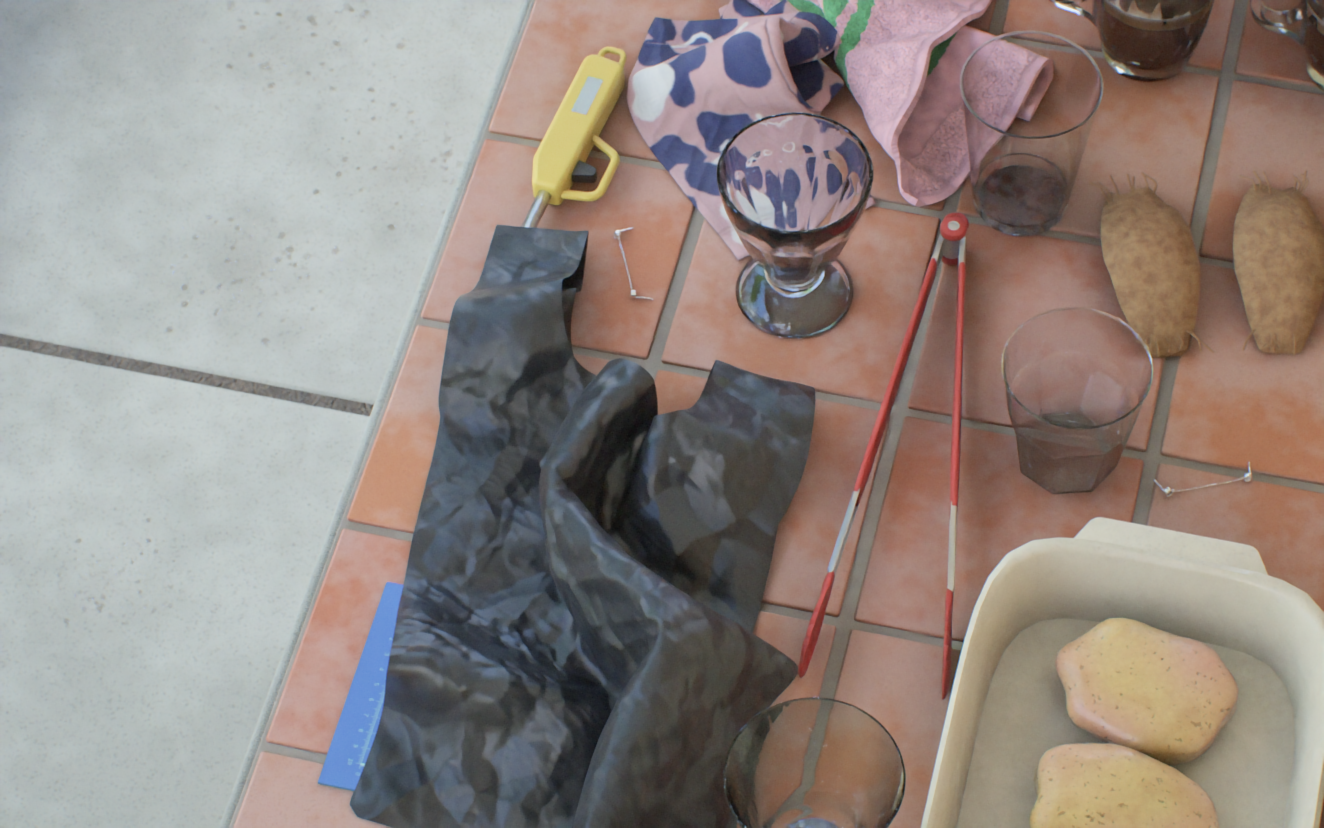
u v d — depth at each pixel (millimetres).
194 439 2845
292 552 2772
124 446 2843
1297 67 2005
